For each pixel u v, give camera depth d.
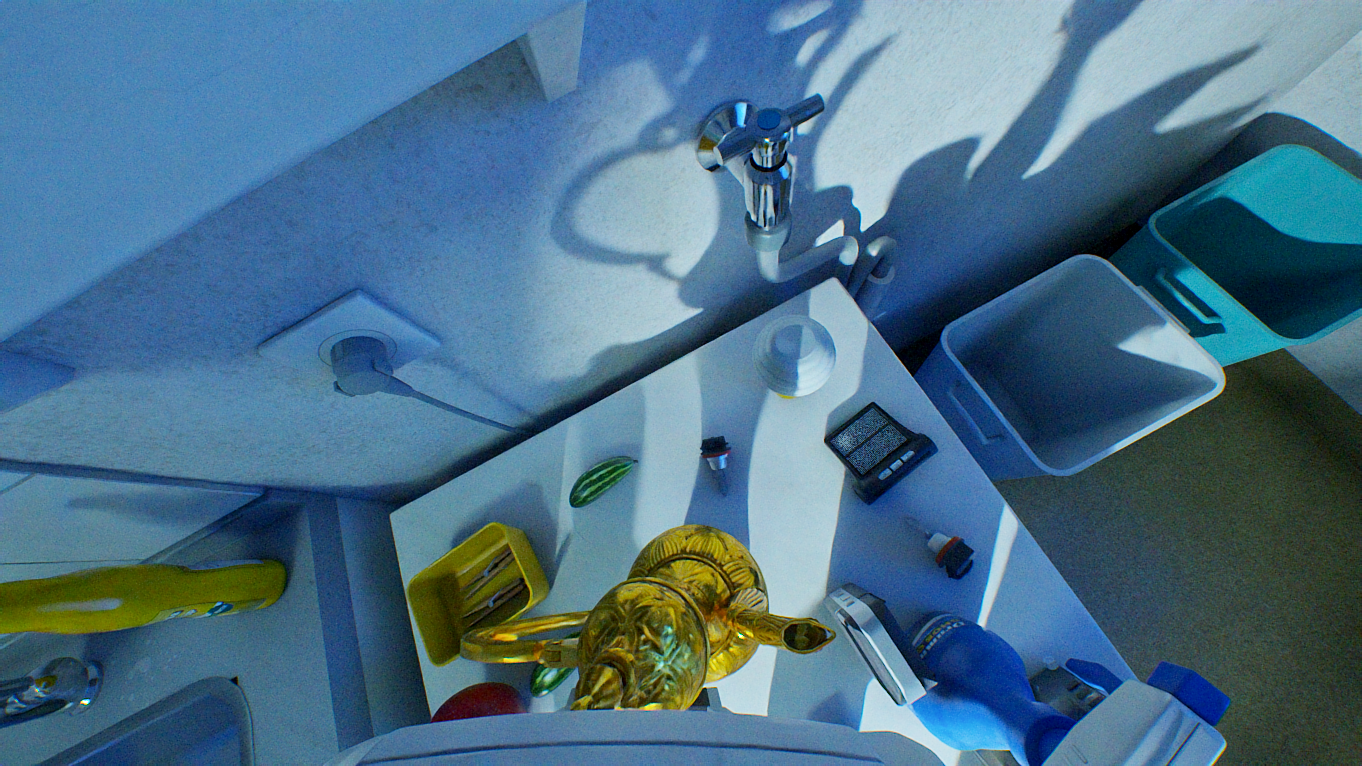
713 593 0.286
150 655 0.445
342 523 0.502
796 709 0.370
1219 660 0.926
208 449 0.356
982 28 0.339
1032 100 0.456
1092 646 0.343
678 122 0.295
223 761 0.551
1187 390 0.729
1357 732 0.845
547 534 0.464
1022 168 0.583
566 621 0.272
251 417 0.347
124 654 0.451
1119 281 0.766
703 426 0.469
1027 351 1.037
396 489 0.571
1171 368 0.750
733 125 0.302
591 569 0.443
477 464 0.616
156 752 0.521
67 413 0.271
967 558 0.352
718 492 0.443
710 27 0.250
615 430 0.487
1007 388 1.157
